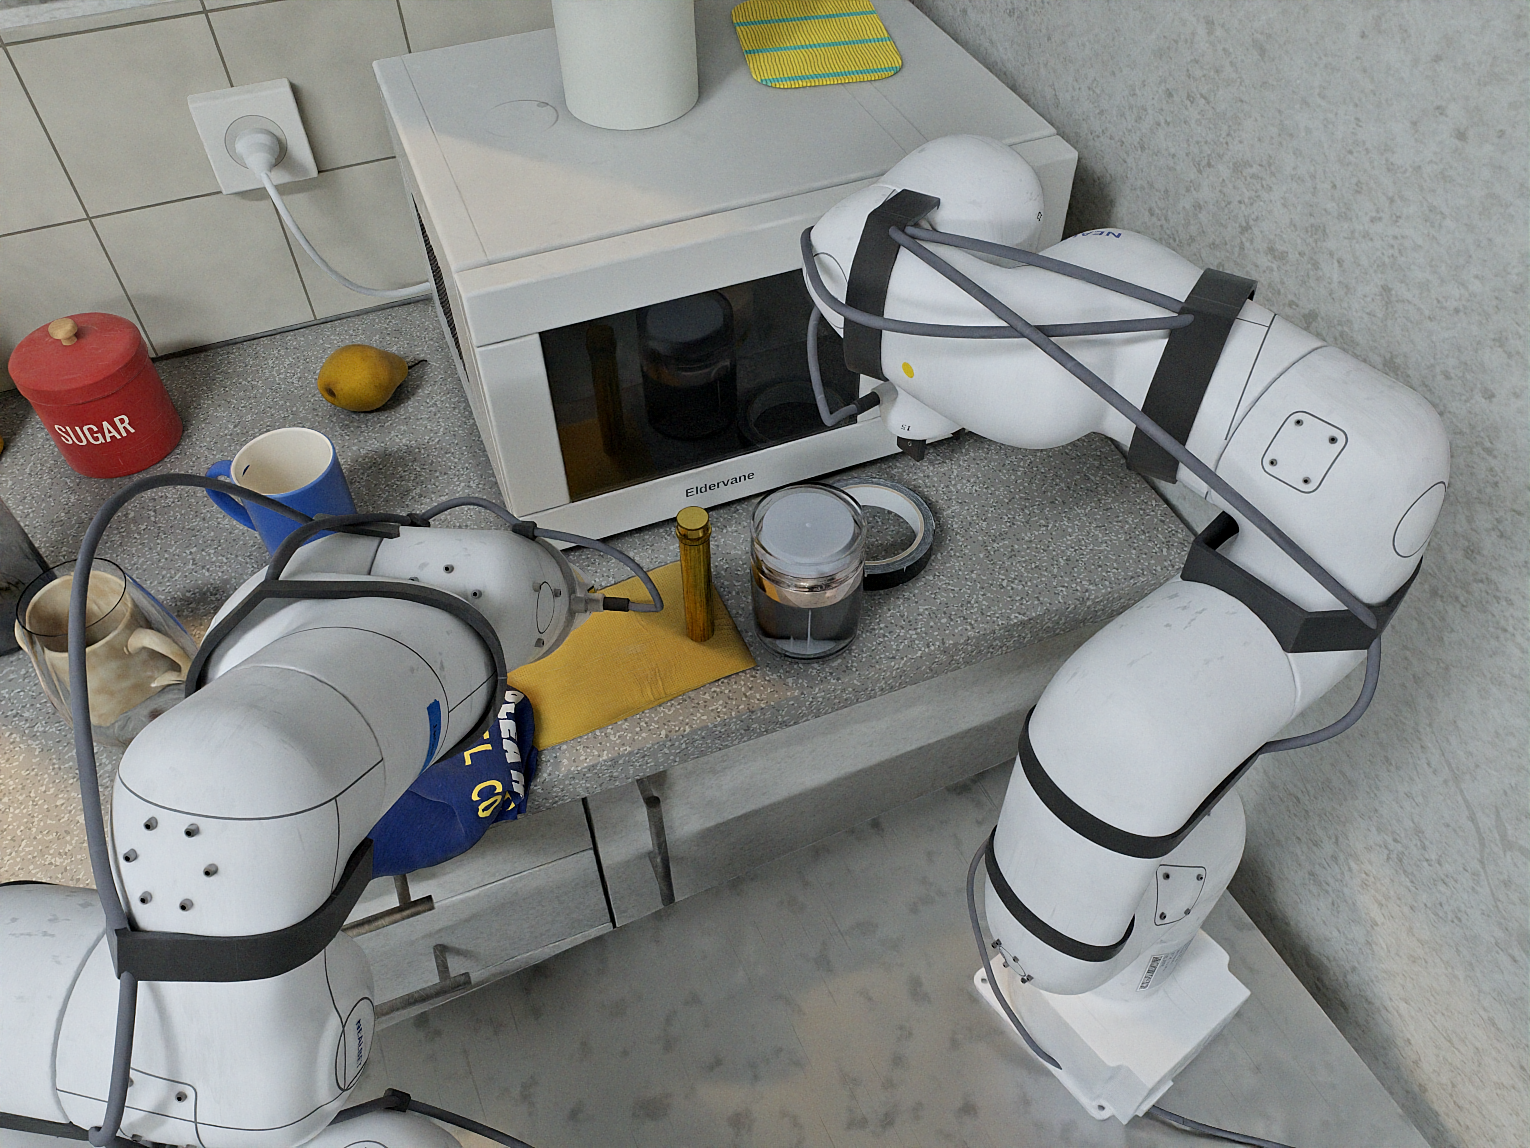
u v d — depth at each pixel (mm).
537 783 828
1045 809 528
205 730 374
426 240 956
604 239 797
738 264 820
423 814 798
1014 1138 810
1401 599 482
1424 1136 948
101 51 951
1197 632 486
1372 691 497
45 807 819
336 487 918
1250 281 504
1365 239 745
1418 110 682
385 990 1034
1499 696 749
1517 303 658
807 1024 864
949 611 923
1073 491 1009
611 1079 841
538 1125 821
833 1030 861
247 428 1080
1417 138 688
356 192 1110
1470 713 776
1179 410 481
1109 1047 776
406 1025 869
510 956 1076
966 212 554
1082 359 493
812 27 993
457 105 920
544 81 945
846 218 553
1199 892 654
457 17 1034
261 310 1157
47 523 1003
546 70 957
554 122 900
